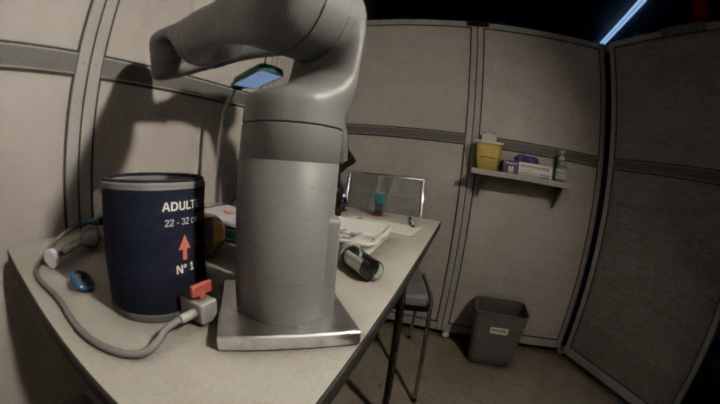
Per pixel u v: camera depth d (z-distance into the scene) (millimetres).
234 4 230
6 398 260
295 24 210
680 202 804
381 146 1645
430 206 1604
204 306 252
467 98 1458
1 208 300
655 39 801
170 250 246
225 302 284
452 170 1540
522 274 1483
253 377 204
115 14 436
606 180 1234
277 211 240
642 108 968
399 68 1548
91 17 382
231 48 316
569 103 1276
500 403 1083
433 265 1640
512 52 1334
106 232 225
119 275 227
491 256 1529
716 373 858
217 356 220
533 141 1377
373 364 1365
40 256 286
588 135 1265
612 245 1178
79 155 462
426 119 1545
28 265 264
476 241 1547
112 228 220
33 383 340
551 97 1306
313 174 245
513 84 1364
